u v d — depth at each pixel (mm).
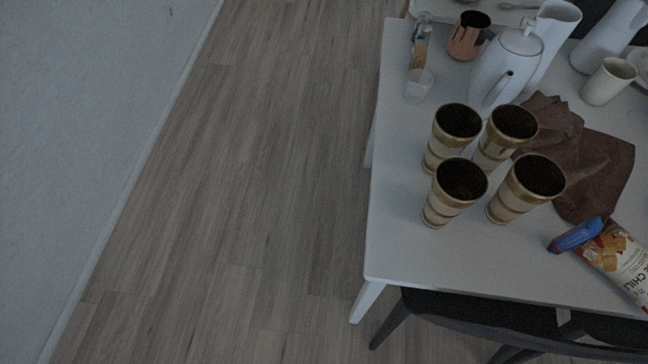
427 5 1030
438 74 937
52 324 1211
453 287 647
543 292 649
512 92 739
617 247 648
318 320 1309
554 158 774
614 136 850
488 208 711
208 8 2098
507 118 702
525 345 555
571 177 730
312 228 1498
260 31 2152
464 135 705
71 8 1114
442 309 921
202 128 1749
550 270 671
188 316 1298
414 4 1029
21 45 965
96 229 1371
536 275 665
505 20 1008
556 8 787
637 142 844
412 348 1273
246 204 1543
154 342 1249
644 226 728
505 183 626
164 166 1627
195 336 1264
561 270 672
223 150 1686
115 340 1247
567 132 808
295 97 1882
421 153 801
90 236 1342
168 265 1392
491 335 556
